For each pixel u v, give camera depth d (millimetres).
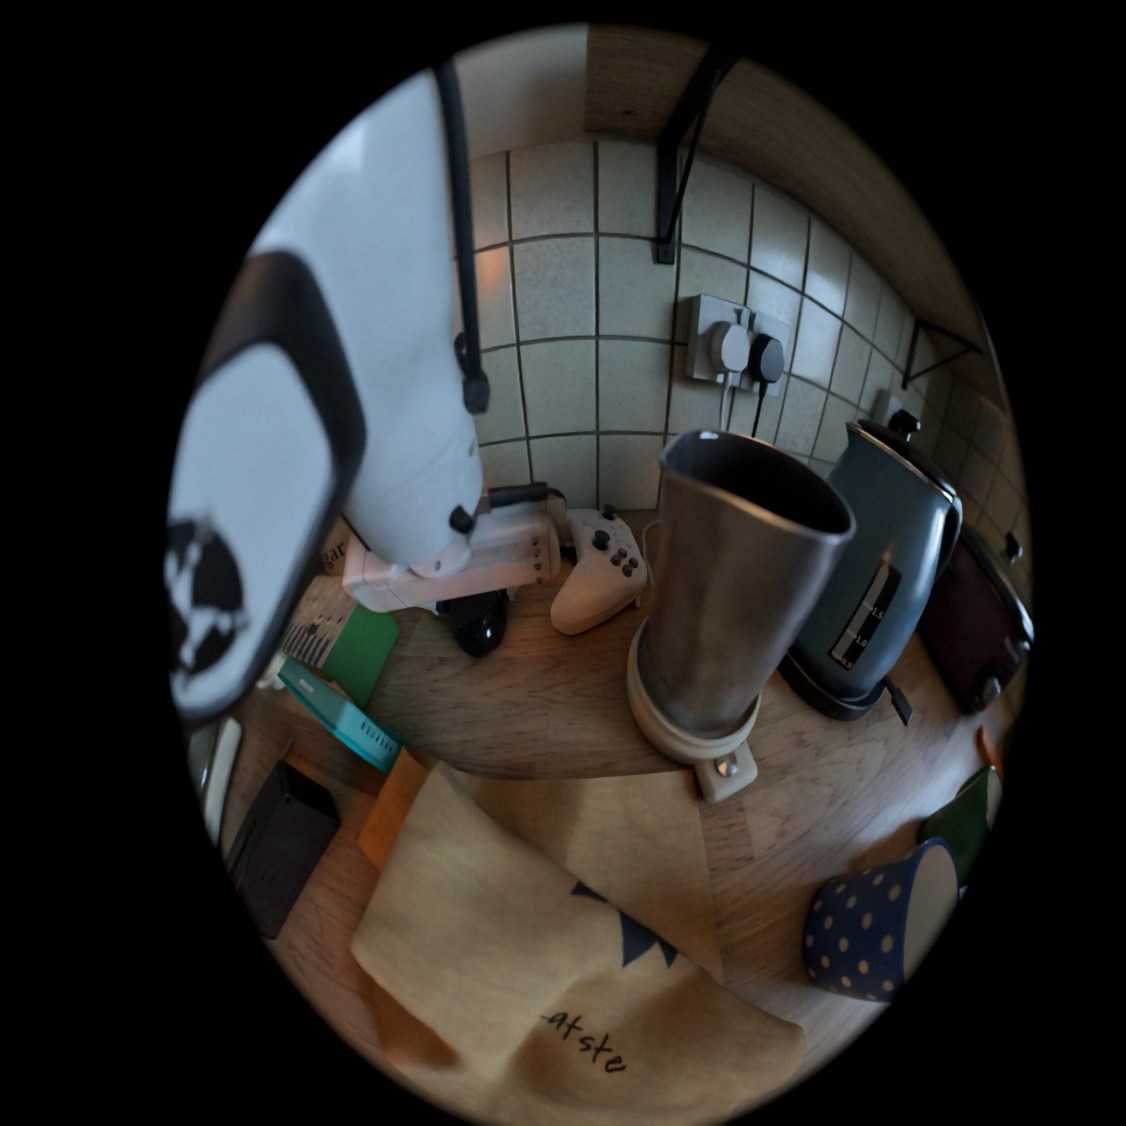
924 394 221
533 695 211
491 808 146
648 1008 63
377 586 161
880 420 268
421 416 76
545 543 189
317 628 156
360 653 182
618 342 262
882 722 159
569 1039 50
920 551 97
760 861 120
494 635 232
